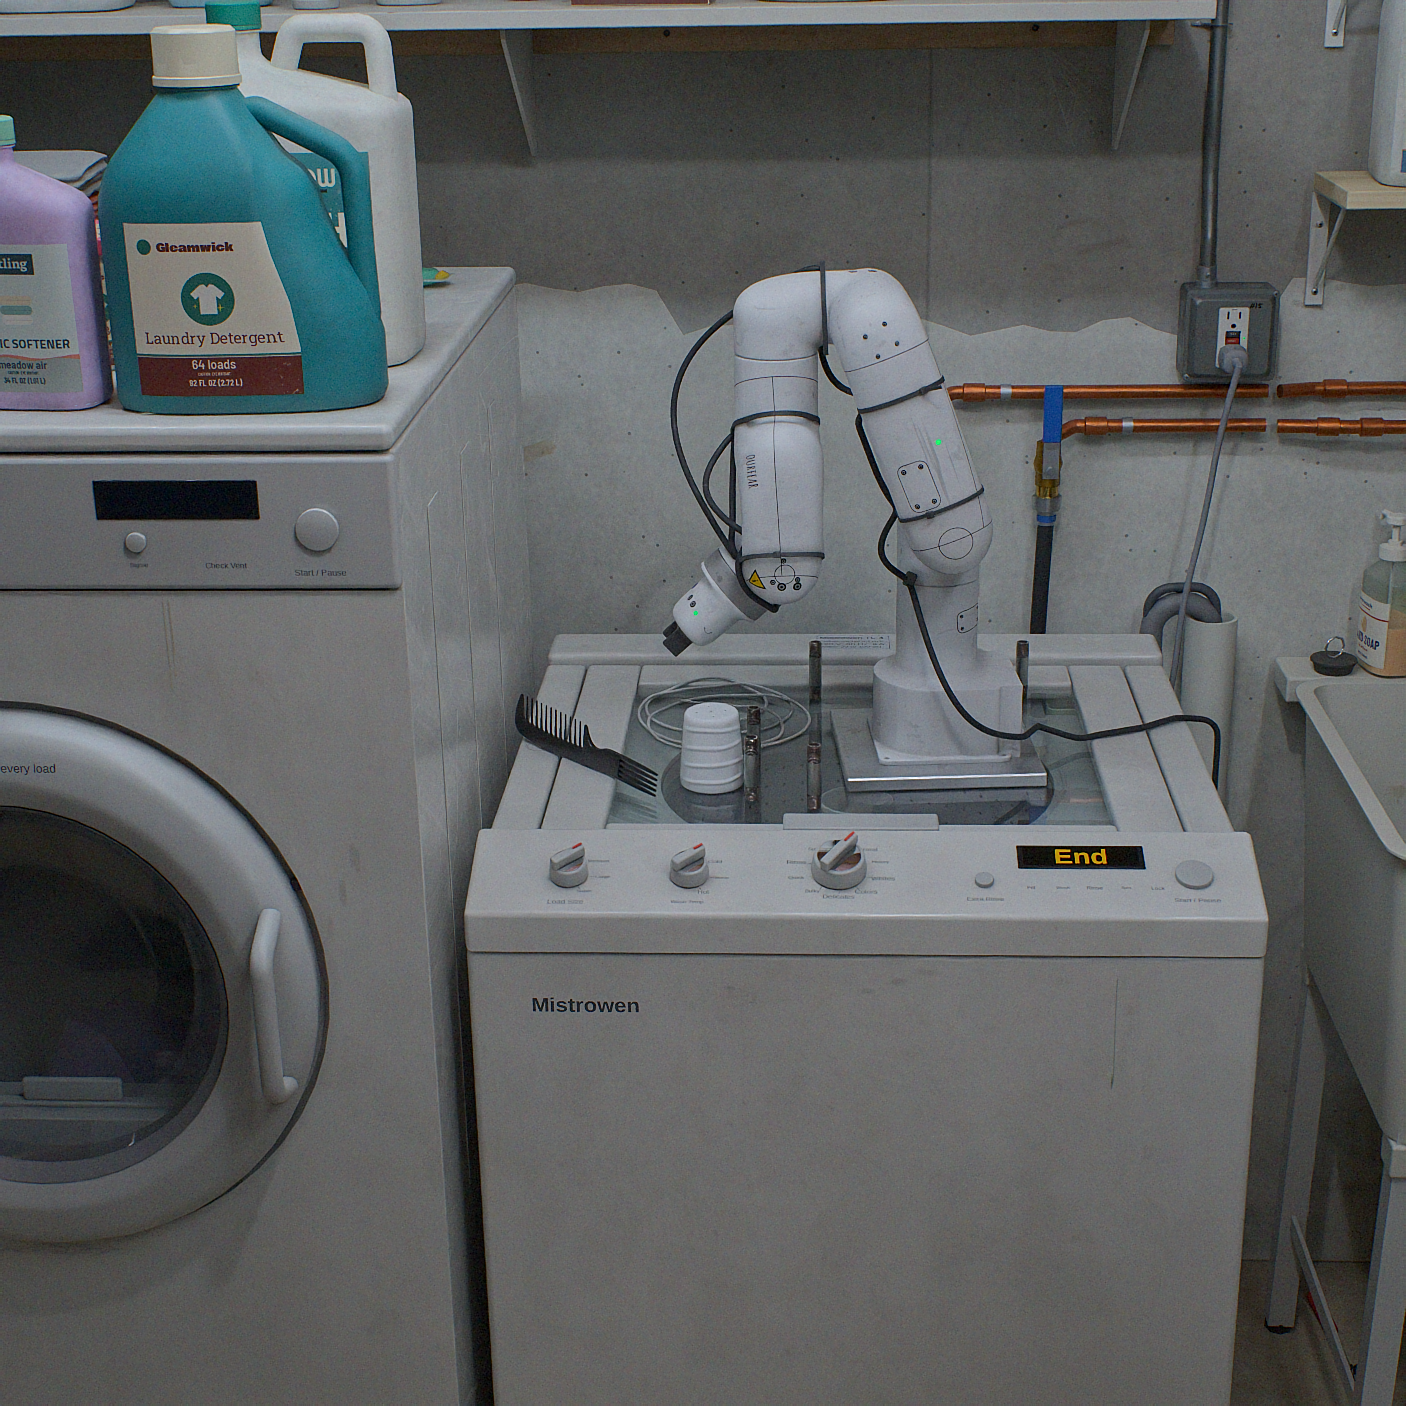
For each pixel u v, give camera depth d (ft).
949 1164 6.464
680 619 7.051
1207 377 8.174
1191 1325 6.616
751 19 7.108
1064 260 8.231
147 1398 6.713
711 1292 6.658
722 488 8.598
